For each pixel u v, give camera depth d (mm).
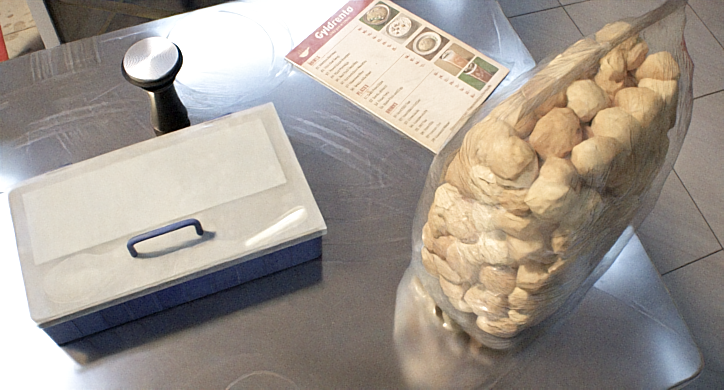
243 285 672
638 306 674
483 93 795
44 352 629
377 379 631
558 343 654
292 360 637
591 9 1930
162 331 645
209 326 650
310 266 685
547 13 1912
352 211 716
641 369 642
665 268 1532
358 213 715
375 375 633
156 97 706
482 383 632
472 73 809
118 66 801
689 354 650
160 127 743
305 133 762
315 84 796
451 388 629
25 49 1787
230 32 831
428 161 749
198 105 776
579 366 642
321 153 749
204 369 629
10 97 775
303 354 641
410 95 789
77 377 619
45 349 630
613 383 634
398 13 852
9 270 668
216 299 664
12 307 649
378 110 777
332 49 819
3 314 645
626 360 646
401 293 674
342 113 777
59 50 812
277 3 858
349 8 853
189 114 769
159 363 630
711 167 1676
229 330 649
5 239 685
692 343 655
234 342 643
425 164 747
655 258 1544
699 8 1965
